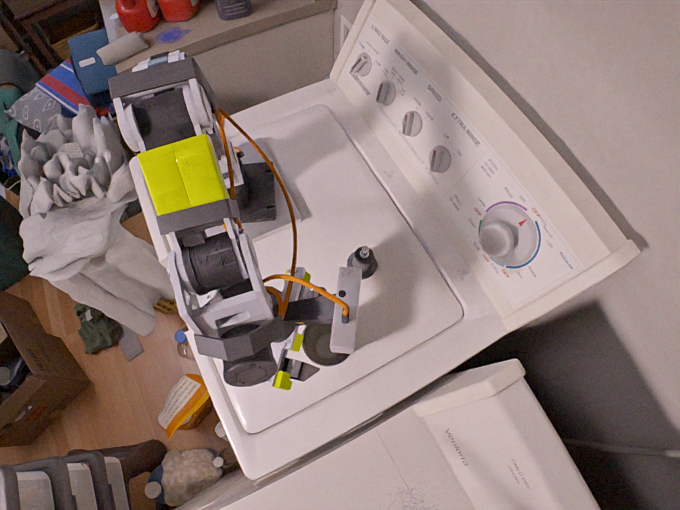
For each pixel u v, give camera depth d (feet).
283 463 1.785
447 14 2.182
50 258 2.479
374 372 1.978
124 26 2.998
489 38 1.979
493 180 1.941
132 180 2.644
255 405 1.884
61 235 2.468
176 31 3.087
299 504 1.689
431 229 2.304
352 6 3.170
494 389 1.395
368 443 1.810
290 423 1.858
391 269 2.192
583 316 2.271
